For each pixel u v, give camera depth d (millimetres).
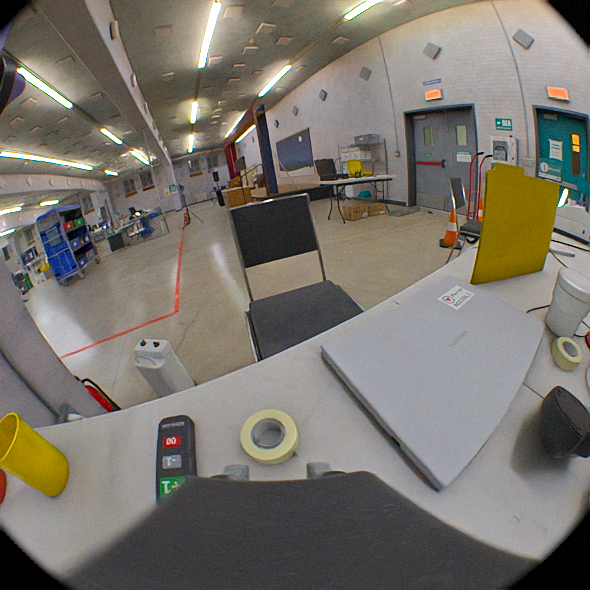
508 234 289
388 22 2029
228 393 244
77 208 3871
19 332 345
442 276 395
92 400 617
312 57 3803
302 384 244
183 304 1959
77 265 3434
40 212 8723
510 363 165
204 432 196
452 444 123
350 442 170
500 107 1631
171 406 228
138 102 3174
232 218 915
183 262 3102
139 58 2180
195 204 15726
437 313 276
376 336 266
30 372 340
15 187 3055
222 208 8686
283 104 7018
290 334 734
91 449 153
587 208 951
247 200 6377
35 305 2852
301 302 896
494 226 285
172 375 917
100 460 144
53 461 98
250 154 12309
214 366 1226
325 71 4458
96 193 10267
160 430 182
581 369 102
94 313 2069
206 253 3286
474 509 70
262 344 711
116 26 949
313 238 1012
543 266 313
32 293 3922
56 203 10281
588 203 911
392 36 2359
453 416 145
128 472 140
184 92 4497
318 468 87
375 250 2398
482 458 108
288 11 1924
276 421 193
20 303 381
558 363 135
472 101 1999
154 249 4364
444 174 3375
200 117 7160
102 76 1589
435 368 200
